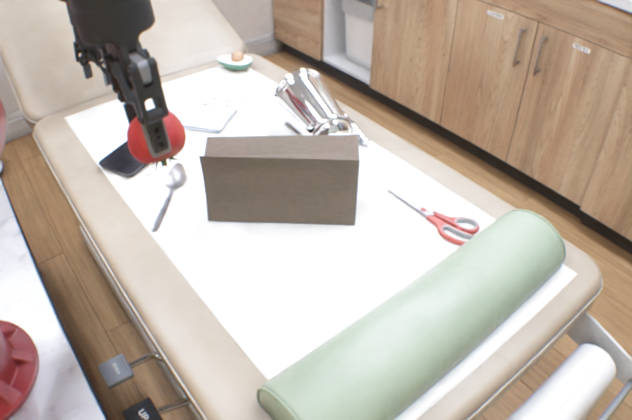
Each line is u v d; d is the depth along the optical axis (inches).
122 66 18.58
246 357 28.71
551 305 31.46
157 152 20.15
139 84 17.71
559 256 32.72
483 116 84.82
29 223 78.55
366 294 32.35
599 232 76.53
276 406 24.38
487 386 27.30
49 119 49.94
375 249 35.46
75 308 65.42
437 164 43.52
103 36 17.60
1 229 37.16
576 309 31.61
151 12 18.55
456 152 94.19
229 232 36.78
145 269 33.93
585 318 34.88
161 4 63.13
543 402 30.52
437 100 91.86
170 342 29.55
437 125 98.04
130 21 17.69
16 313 30.91
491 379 27.56
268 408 25.51
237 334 29.92
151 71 17.72
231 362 28.44
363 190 40.55
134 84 17.67
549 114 74.29
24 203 82.52
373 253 35.16
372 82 104.13
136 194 40.15
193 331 30.06
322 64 119.75
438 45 86.59
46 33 56.23
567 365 32.94
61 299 66.55
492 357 28.58
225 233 36.70
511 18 73.02
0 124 24.50
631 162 65.31
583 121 70.02
